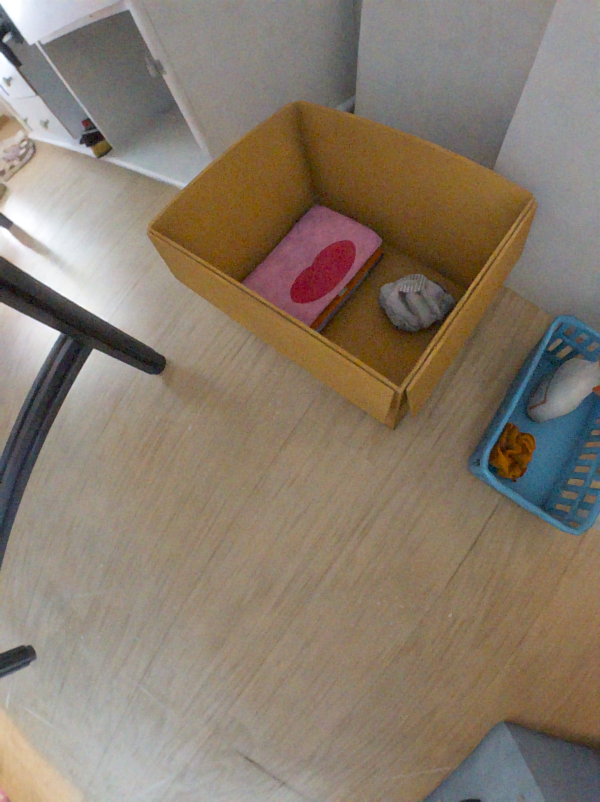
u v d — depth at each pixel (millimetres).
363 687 473
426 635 492
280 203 519
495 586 507
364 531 526
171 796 393
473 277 552
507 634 490
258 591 505
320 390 569
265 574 511
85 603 486
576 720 447
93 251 644
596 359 492
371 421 559
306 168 509
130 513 526
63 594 486
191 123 381
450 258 543
